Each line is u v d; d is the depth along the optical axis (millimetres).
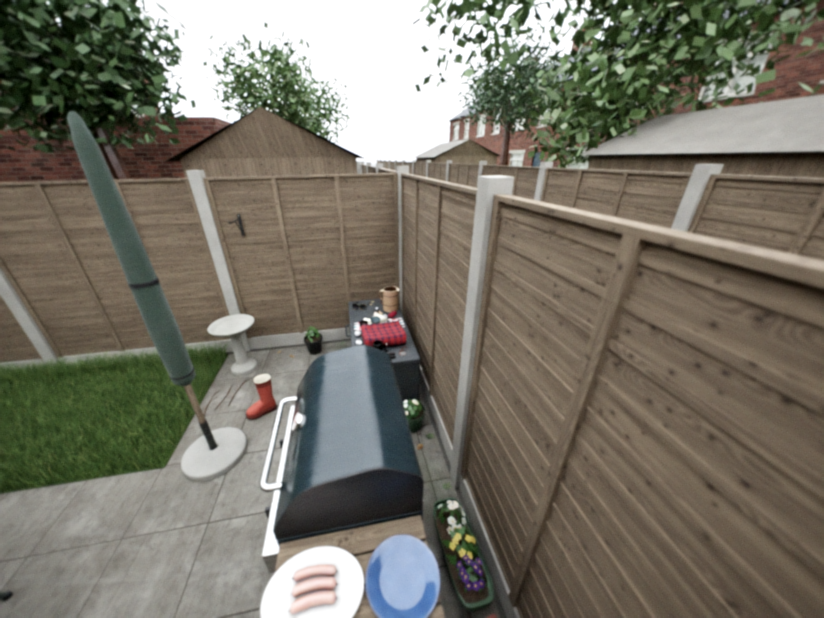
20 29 3545
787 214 1706
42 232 2581
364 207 2963
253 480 2013
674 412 576
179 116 4860
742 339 465
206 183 2624
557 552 985
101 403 2593
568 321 838
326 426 1009
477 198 1229
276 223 2883
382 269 3277
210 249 2840
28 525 1783
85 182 2470
